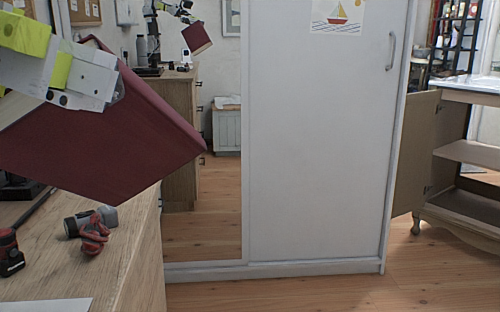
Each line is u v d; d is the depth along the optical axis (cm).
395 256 211.0
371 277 193.8
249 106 167.4
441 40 407.8
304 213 185.7
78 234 63.5
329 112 171.4
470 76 220.7
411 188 211.1
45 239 62.9
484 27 375.6
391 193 182.2
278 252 191.1
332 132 174.4
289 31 159.3
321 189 182.6
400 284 188.8
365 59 165.6
